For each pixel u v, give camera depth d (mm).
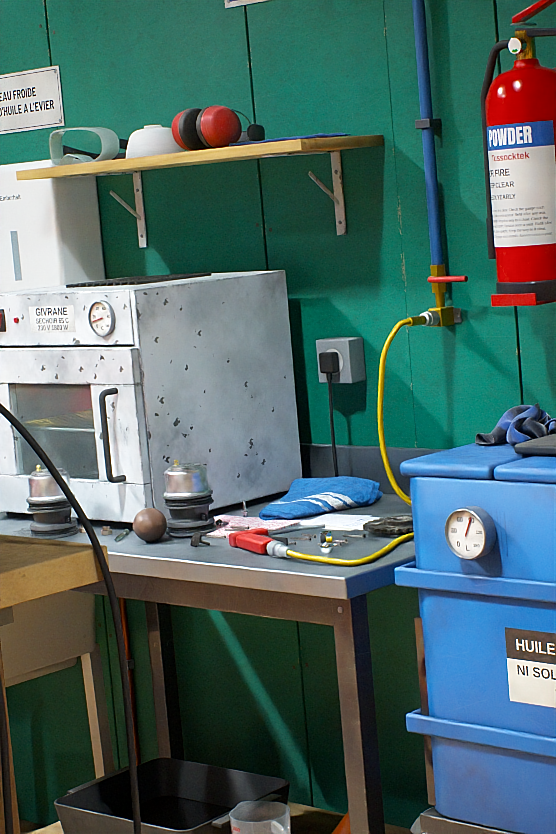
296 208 3573
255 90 3601
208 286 3394
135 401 3268
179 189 3787
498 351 3290
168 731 3953
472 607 2695
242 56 3612
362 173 3446
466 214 3294
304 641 3731
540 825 2667
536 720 2644
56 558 1288
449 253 3333
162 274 3860
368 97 3409
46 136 4049
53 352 3403
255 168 3632
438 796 2801
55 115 4014
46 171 3711
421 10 3264
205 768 3741
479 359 3322
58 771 4356
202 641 3942
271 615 2949
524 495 2600
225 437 3435
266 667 3818
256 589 2964
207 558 3021
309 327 3595
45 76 4018
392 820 3636
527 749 2653
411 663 3541
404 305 3423
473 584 2677
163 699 3949
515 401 3280
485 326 3301
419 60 3276
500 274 3062
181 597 3091
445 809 2790
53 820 4398
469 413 3355
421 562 2755
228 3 3612
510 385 3283
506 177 3012
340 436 3581
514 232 3018
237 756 3919
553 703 2618
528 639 2632
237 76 3629
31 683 4378
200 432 3387
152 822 3651
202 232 3760
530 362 3245
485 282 3287
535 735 2644
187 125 3452
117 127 3888
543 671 2622
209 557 3028
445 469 2698
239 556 3015
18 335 3502
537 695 2636
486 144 3103
